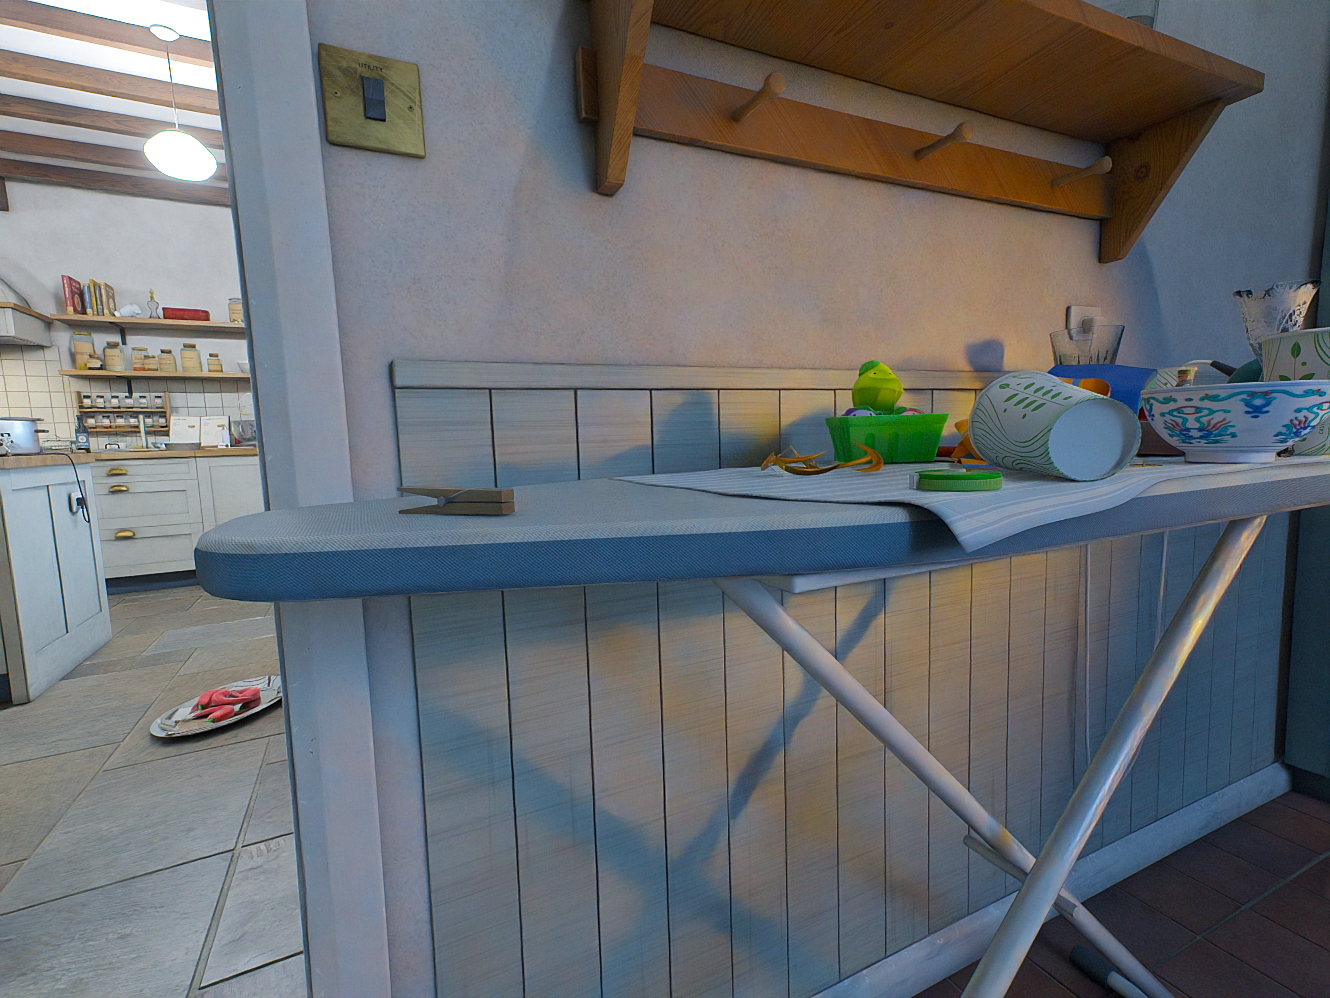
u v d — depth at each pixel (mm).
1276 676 1544
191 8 2581
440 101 637
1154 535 1259
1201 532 1335
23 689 2368
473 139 653
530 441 698
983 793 1092
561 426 712
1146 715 664
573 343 717
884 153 866
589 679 753
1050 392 428
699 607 812
